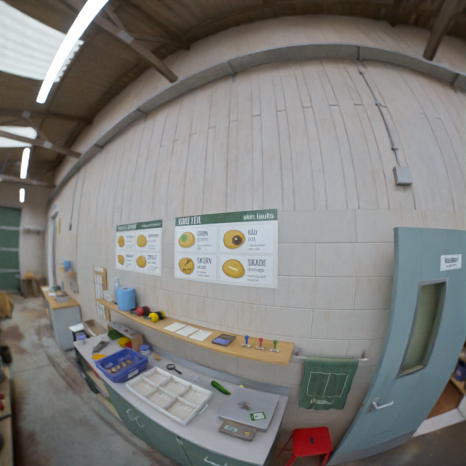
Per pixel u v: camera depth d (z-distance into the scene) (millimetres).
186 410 807
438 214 683
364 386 797
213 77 1313
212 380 1121
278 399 949
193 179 1370
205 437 601
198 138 1382
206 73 1251
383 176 854
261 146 1167
